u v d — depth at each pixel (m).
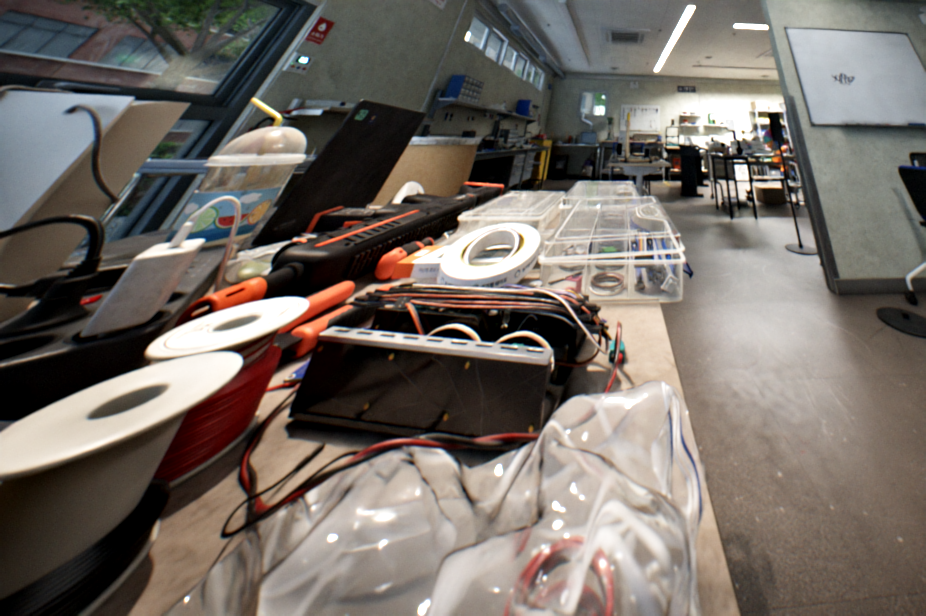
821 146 2.207
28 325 0.212
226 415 0.172
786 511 0.719
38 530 0.111
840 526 0.692
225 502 0.148
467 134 3.158
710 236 2.797
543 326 0.256
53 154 0.300
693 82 8.440
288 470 0.163
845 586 0.598
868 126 2.289
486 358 0.193
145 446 0.131
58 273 0.261
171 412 0.133
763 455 0.846
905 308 1.623
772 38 2.711
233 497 0.150
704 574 0.127
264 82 1.555
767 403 1.015
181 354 0.168
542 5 4.136
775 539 0.667
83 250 0.420
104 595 0.116
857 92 2.448
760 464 0.822
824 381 1.114
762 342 1.325
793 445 0.876
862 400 1.034
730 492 0.755
